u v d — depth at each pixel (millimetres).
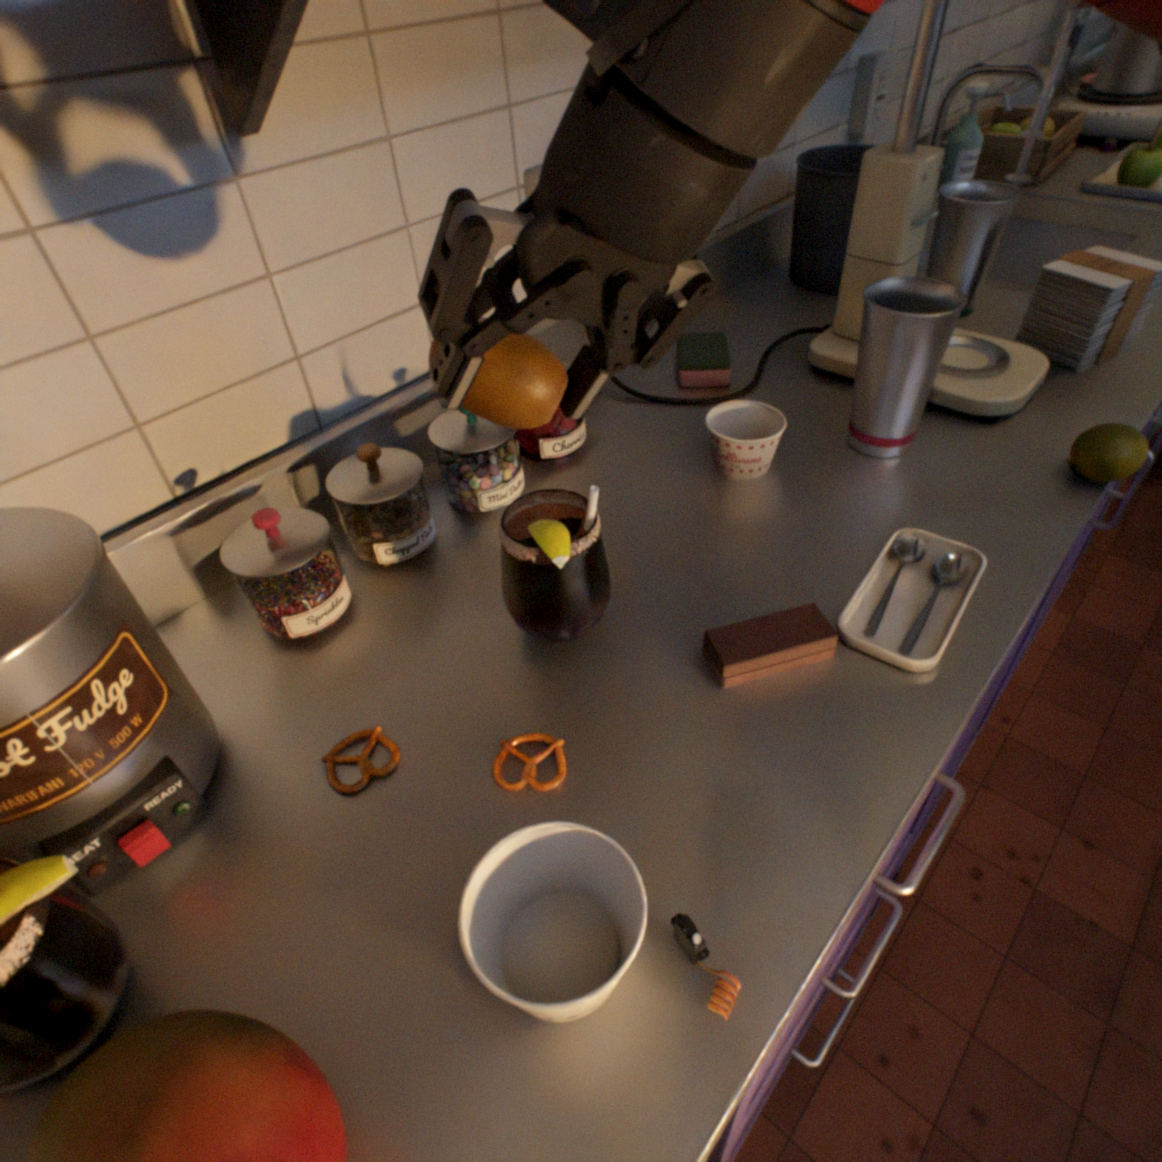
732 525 752
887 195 844
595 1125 390
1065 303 929
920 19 759
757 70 243
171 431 652
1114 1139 1089
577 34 802
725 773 542
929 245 1294
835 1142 1096
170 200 578
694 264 366
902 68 1388
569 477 826
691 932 433
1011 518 740
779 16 231
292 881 495
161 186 570
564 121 287
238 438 701
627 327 360
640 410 926
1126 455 733
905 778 531
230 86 552
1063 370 954
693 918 466
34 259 531
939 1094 1133
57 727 417
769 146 274
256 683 625
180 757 504
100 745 443
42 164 514
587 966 444
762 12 230
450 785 544
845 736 560
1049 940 1288
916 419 796
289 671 633
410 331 799
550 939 456
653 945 455
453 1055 416
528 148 815
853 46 1229
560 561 539
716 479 811
